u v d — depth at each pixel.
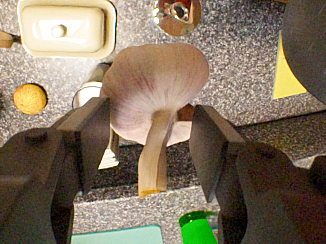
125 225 0.393
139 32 0.389
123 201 0.348
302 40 0.113
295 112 0.564
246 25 0.408
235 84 0.482
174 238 0.456
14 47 0.360
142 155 0.070
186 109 0.099
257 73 0.475
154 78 0.077
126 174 0.442
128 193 0.354
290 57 0.133
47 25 0.301
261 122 0.561
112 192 0.358
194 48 0.084
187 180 0.369
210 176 0.057
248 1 0.381
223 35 0.414
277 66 0.464
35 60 0.381
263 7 0.391
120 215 0.371
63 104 0.442
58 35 0.296
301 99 0.542
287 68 0.470
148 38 0.397
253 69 0.468
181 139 0.096
